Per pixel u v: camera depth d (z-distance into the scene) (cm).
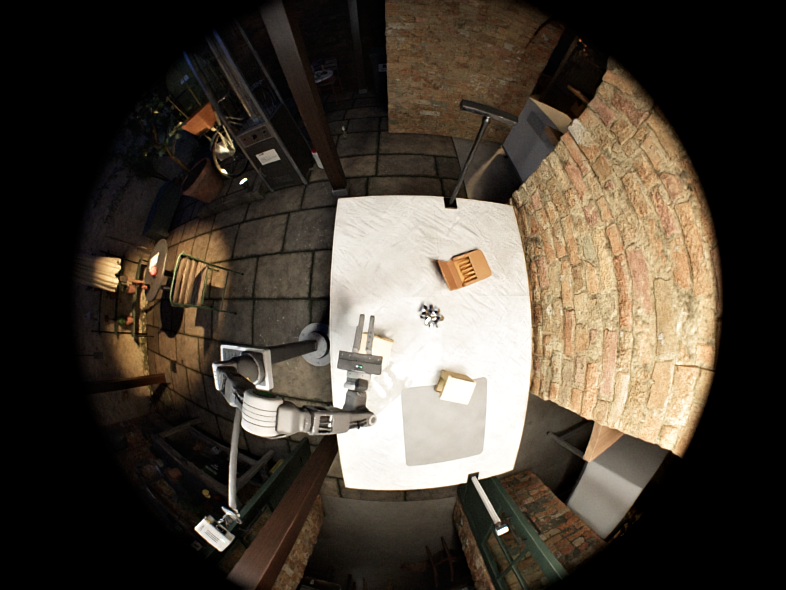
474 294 77.9
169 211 158.8
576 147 38.3
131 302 116.8
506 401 71.8
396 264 79.3
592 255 46.5
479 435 69.6
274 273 160.5
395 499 131.4
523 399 71.7
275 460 135.7
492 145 183.1
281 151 121.9
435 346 75.3
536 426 140.9
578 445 132.7
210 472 79.3
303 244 163.9
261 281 159.6
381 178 172.7
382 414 71.6
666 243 13.9
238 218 169.4
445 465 67.8
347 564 101.3
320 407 32.9
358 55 123.7
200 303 112.3
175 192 159.3
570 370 56.2
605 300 41.4
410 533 120.8
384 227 81.4
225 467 98.5
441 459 68.1
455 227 81.6
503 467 66.5
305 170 165.5
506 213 83.1
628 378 27.1
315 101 67.4
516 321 76.4
